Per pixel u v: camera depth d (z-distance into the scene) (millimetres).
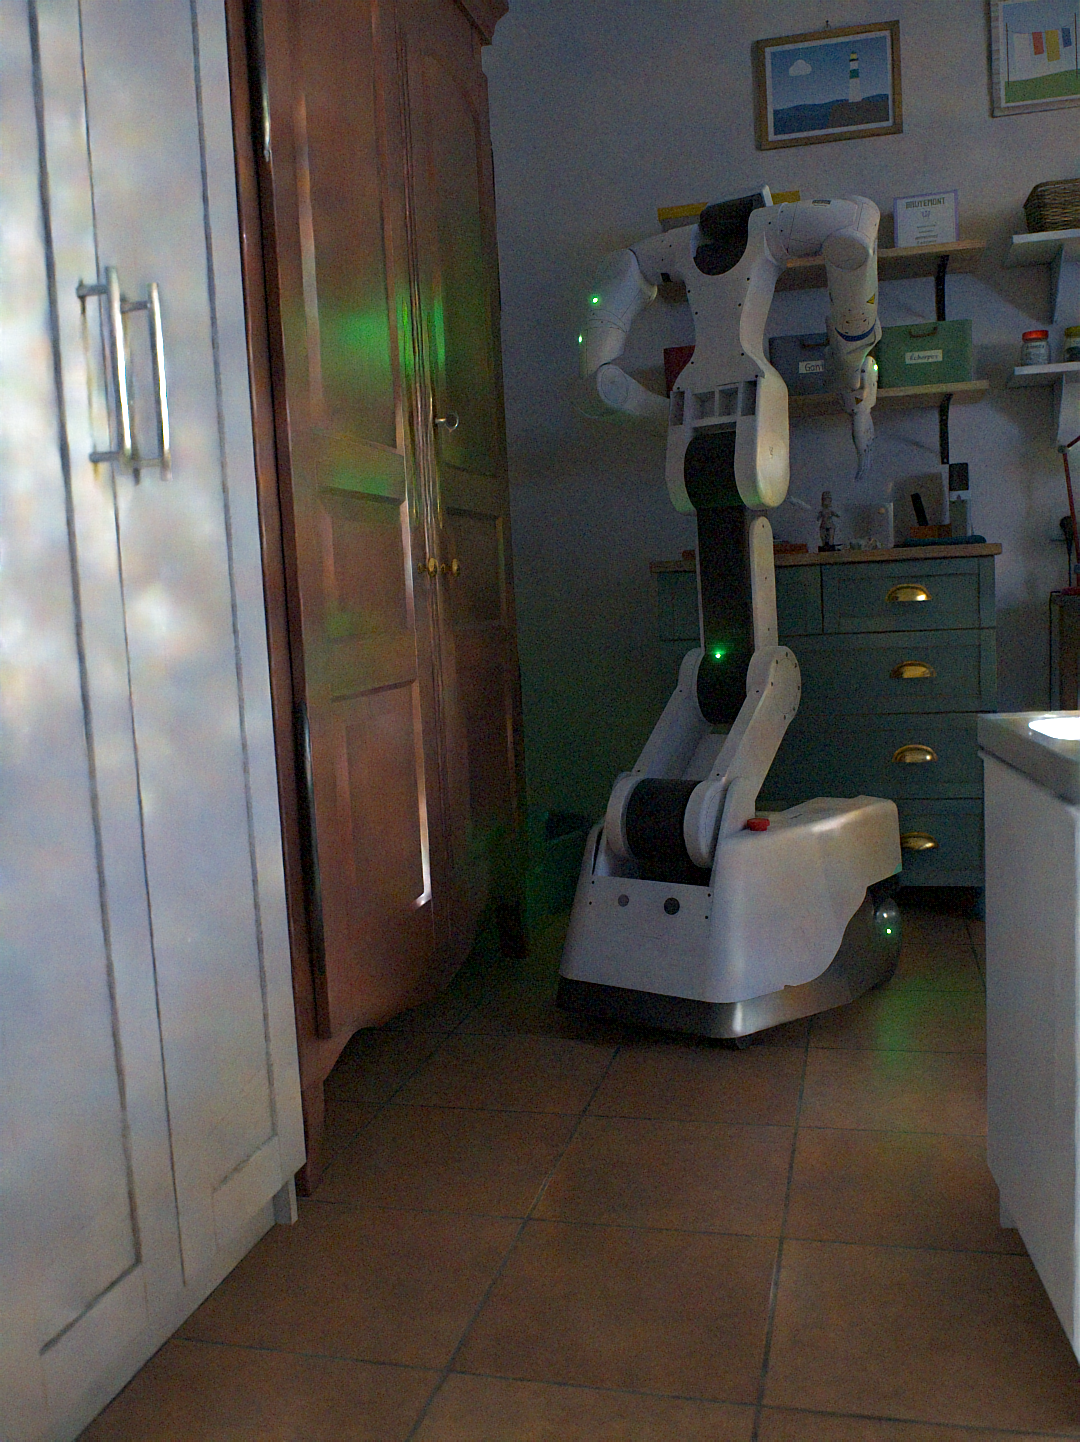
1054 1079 1196
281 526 1678
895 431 3223
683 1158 1770
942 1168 1695
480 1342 1350
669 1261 1497
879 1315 1360
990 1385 1227
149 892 1296
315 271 1749
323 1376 1302
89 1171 1194
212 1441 1204
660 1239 1550
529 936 2836
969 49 3076
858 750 2898
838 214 2251
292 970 1688
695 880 2231
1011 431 3152
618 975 2197
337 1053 1819
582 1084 2060
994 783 1423
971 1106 1889
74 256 1193
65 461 1182
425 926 2113
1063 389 2973
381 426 1983
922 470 3217
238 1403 1262
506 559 2644
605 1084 2055
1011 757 1311
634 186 3319
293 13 1701
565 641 3505
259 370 1626
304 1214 1660
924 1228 1539
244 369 1524
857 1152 1758
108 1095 1228
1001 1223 1528
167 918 1328
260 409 1626
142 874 1284
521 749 2721
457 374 2358
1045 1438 1144
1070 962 1127
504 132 3390
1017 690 3217
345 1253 1554
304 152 1725
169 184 1377
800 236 2288
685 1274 1466
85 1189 1187
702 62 3240
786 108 3194
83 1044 1192
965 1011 2306
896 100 3119
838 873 2257
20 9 1129
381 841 1937
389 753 1979
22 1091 1103
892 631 2861
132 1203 1256
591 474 3435
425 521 2153
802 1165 1728
